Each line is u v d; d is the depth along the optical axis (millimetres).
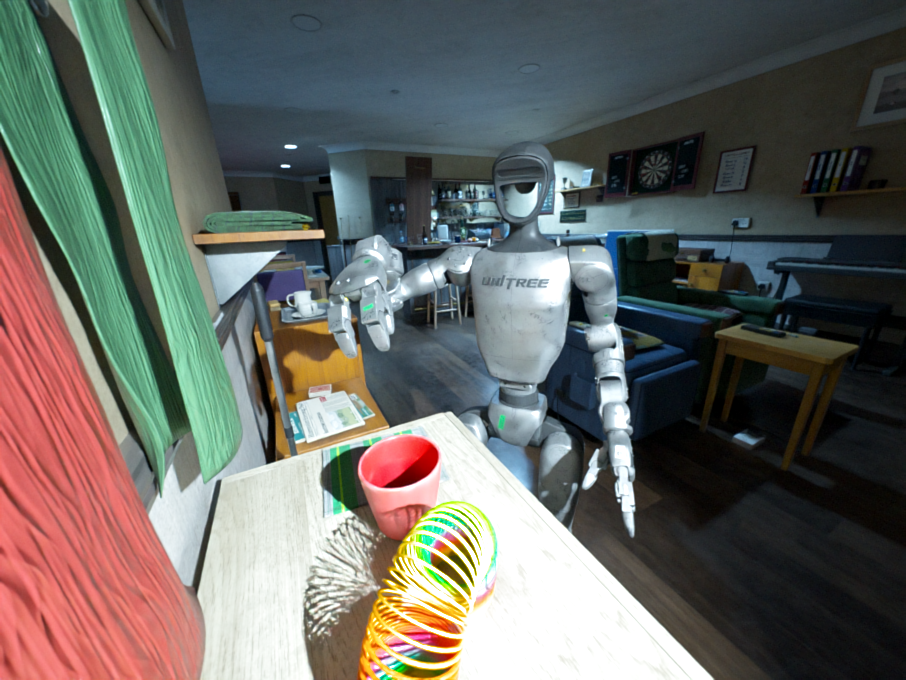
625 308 2174
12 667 87
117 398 340
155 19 766
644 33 2516
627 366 1676
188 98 1077
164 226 272
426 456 469
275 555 411
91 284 282
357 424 1153
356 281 486
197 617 187
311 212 8864
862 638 966
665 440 1859
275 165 6938
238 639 327
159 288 255
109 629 115
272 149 5594
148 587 143
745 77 3162
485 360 768
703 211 3674
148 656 132
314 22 2226
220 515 473
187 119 992
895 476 1546
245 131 4551
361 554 408
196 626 180
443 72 3030
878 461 1643
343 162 5554
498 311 696
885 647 944
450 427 659
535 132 5169
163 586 153
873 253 2672
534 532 428
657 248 2411
